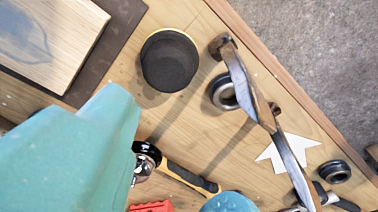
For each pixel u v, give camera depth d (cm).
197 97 30.2
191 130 34.6
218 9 22.5
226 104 28.6
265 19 108.6
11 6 19.9
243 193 48.4
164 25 23.5
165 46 20.6
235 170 42.3
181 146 37.2
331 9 105.9
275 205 52.6
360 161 41.0
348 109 149.9
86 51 23.0
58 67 24.2
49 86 25.9
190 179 39.0
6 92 29.1
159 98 30.2
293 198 50.4
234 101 28.8
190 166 41.2
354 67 127.8
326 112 151.4
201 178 41.0
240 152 38.5
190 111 31.9
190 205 51.9
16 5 19.9
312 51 120.5
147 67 21.1
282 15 107.4
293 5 104.4
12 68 24.2
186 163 40.5
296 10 106.0
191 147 37.4
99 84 28.5
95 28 21.4
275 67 27.2
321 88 137.6
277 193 48.7
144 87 28.9
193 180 39.4
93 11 20.4
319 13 107.1
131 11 22.1
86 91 28.7
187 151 38.1
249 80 14.4
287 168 22.5
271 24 110.3
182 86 22.6
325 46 118.7
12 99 29.9
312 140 36.7
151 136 35.4
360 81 134.5
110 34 23.7
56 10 20.2
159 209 47.7
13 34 21.6
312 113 32.5
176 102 30.7
